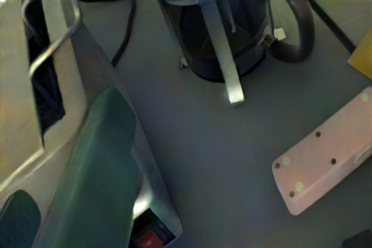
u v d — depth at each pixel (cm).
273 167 27.7
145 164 27.3
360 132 26.0
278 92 33.4
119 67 41.9
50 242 6.9
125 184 10.4
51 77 24.6
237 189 30.9
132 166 11.4
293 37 35.4
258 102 33.7
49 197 20.2
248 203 30.0
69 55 21.3
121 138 12.5
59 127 19.0
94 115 12.6
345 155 25.8
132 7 44.6
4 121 20.4
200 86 36.8
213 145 33.5
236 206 30.3
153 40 41.8
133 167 11.5
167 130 35.9
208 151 33.4
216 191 31.5
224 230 29.8
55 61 21.6
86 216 7.8
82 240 7.2
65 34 20.0
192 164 33.4
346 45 34.0
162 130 36.1
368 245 20.0
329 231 26.7
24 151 18.7
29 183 18.9
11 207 14.8
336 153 26.1
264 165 31.0
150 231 26.2
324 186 26.8
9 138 19.6
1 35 24.9
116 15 46.1
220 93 35.6
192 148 34.1
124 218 9.3
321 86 32.1
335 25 34.4
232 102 33.8
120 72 41.5
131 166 11.4
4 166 18.8
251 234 28.8
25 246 14.2
